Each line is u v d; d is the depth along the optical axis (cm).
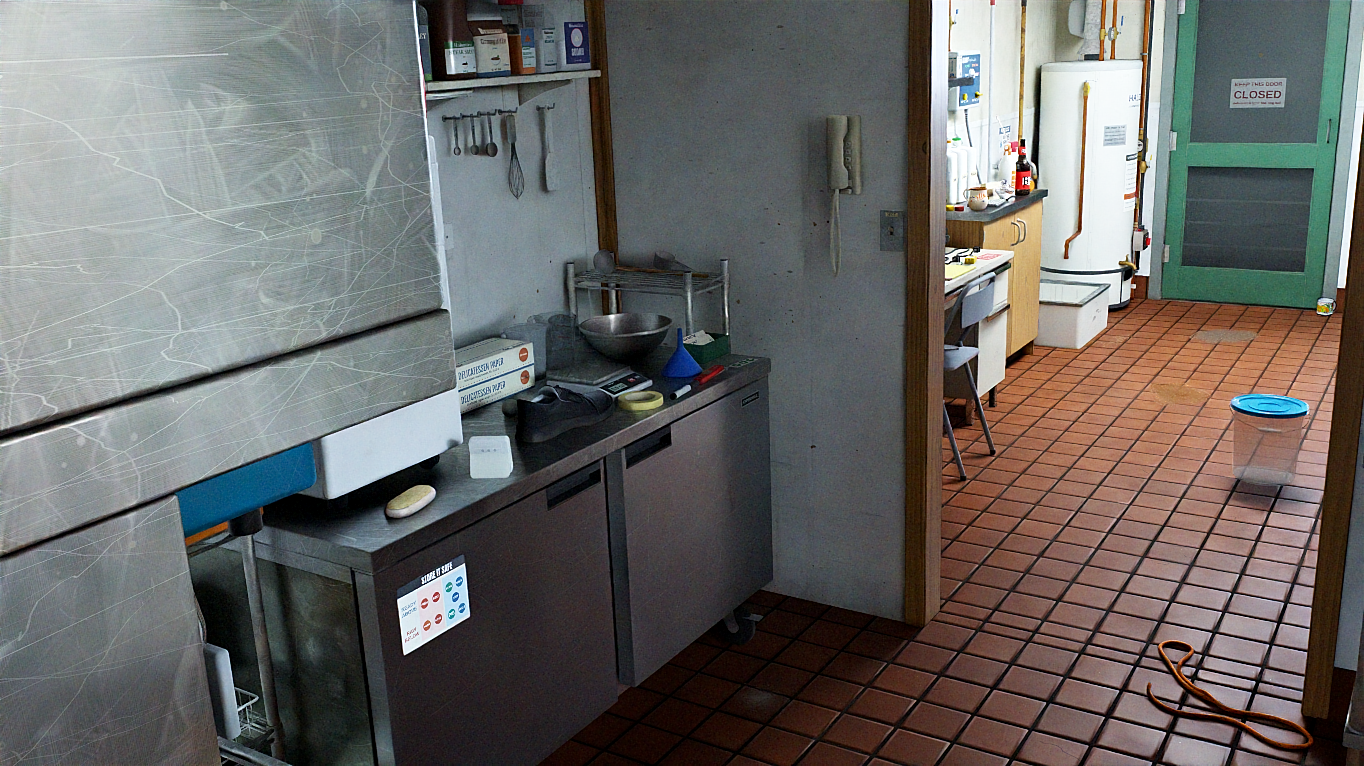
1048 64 739.0
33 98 61.0
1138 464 500.4
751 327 379.4
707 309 386.5
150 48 66.0
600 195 393.7
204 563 254.1
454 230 341.1
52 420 64.0
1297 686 330.8
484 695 257.2
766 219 367.1
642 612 305.6
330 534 233.5
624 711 333.2
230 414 72.9
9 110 60.1
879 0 331.6
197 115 68.8
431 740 244.8
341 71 77.1
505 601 259.6
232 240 71.7
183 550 71.2
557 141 374.6
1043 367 646.2
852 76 341.1
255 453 74.8
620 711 333.2
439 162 333.3
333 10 76.0
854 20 336.8
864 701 332.8
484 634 255.0
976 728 317.7
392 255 82.4
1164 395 588.9
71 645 66.0
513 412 299.3
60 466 64.3
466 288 347.8
